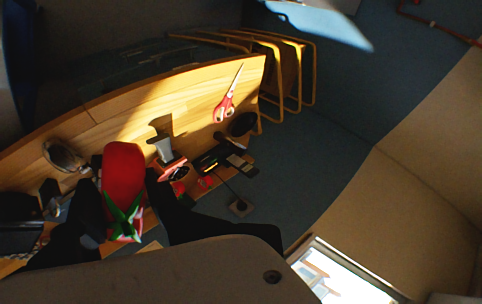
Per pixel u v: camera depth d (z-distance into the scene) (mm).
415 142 786
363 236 653
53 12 293
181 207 81
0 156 145
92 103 229
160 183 101
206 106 429
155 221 638
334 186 822
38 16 265
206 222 78
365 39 599
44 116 604
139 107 294
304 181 831
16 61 265
